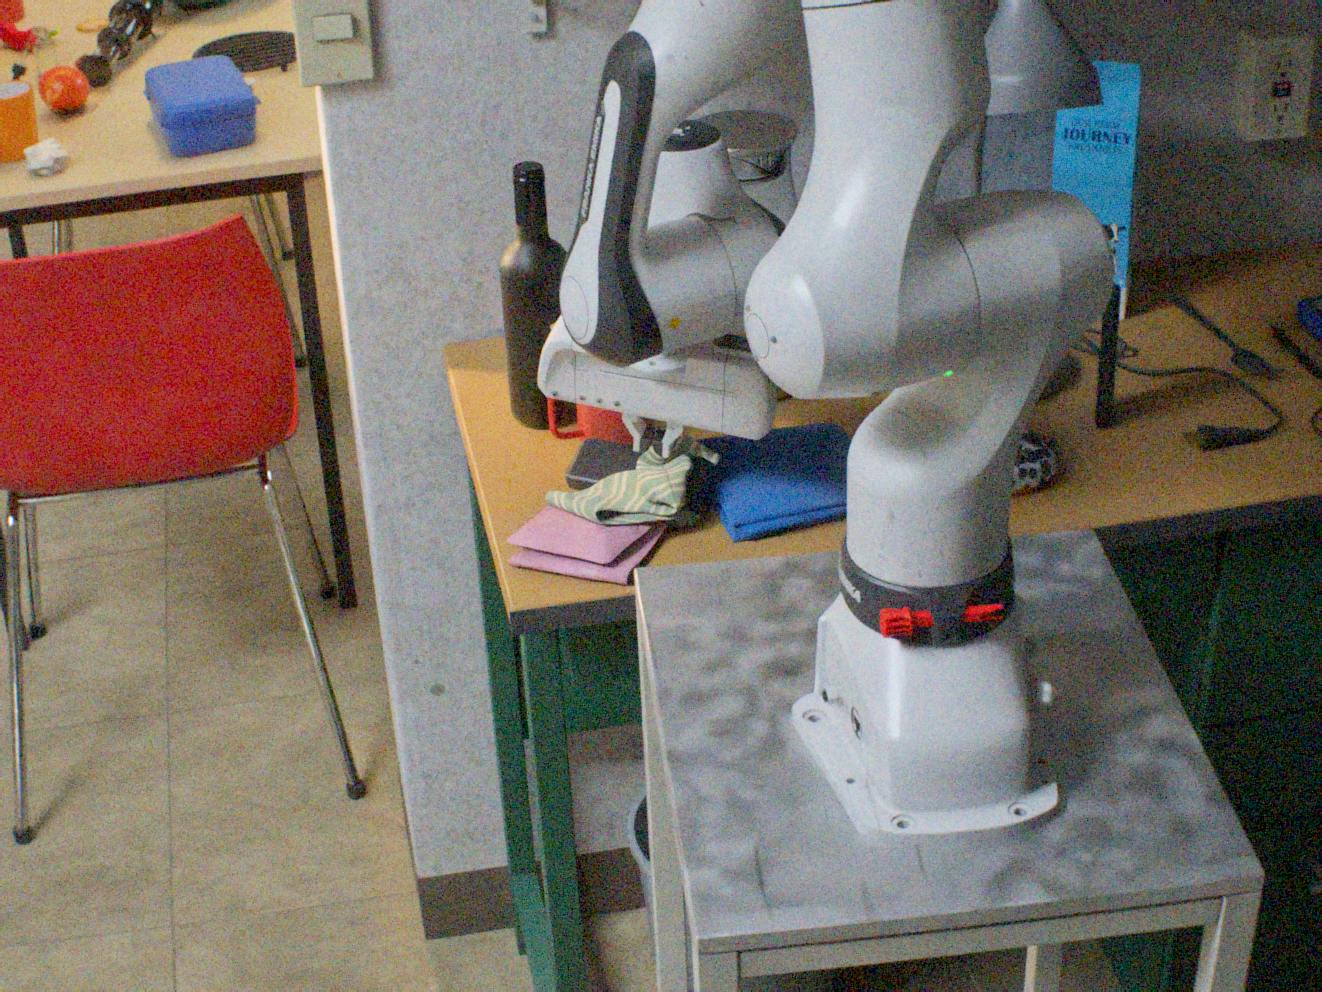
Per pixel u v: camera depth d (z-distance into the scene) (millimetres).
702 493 1858
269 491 2729
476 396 2066
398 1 1986
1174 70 2180
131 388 2520
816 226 1315
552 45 2039
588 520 1806
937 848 1409
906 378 1340
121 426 2554
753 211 1626
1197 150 2233
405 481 2244
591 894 2577
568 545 1783
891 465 1402
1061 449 1935
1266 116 2183
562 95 2067
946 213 1350
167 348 2494
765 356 1329
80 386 2502
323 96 2019
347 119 2034
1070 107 1782
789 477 1887
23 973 2520
